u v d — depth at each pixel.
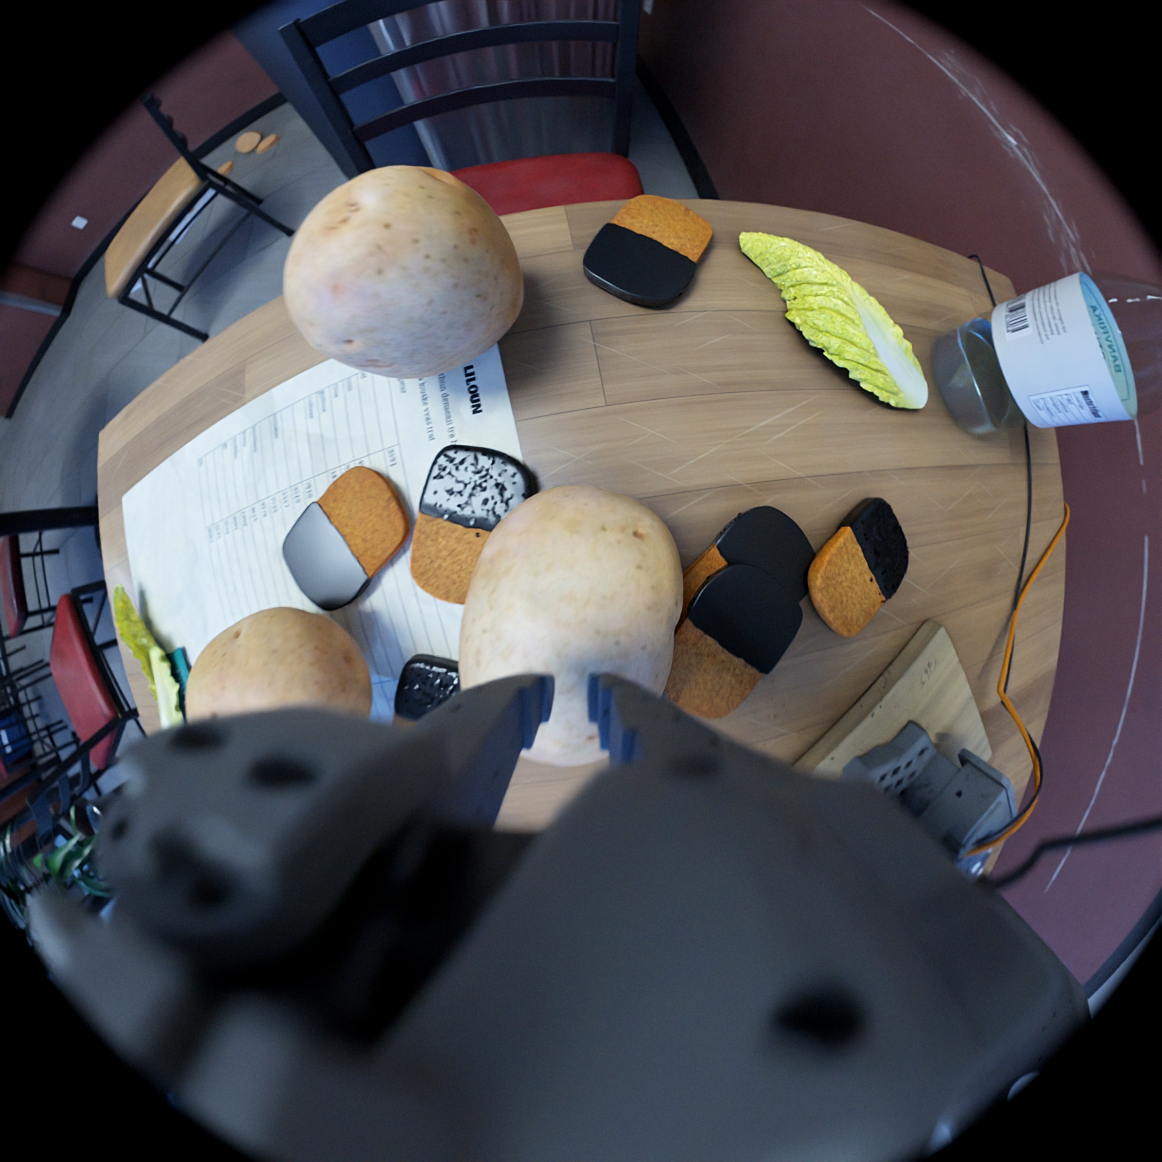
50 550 0.823
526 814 0.200
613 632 0.115
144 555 0.177
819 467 0.176
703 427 0.173
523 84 0.252
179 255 0.728
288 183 0.722
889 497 0.178
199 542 0.177
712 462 0.176
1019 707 0.200
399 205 0.072
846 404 0.171
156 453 0.168
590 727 0.120
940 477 0.176
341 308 0.085
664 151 0.755
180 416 0.165
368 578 0.173
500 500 0.167
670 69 0.509
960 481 0.176
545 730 0.120
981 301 0.156
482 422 0.172
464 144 0.418
